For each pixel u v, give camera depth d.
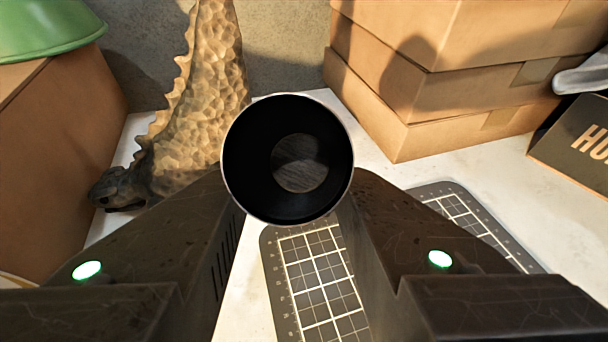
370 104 0.329
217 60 0.163
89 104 0.279
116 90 0.353
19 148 0.180
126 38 0.375
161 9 0.365
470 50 0.214
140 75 0.416
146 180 0.202
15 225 0.165
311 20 0.442
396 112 0.280
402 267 0.060
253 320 0.188
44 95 0.214
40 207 0.188
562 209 0.268
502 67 0.247
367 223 0.076
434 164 0.313
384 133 0.313
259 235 0.235
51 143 0.211
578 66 0.278
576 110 0.270
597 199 0.279
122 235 0.070
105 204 0.210
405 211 0.083
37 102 0.205
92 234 0.235
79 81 0.269
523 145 0.344
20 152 0.180
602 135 0.260
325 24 0.454
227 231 0.085
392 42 0.261
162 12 0.368
